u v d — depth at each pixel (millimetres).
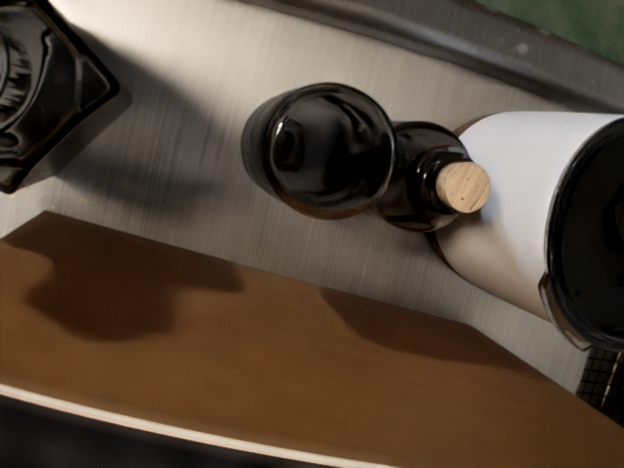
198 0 244
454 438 136
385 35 256
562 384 331
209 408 112
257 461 114
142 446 110
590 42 549
